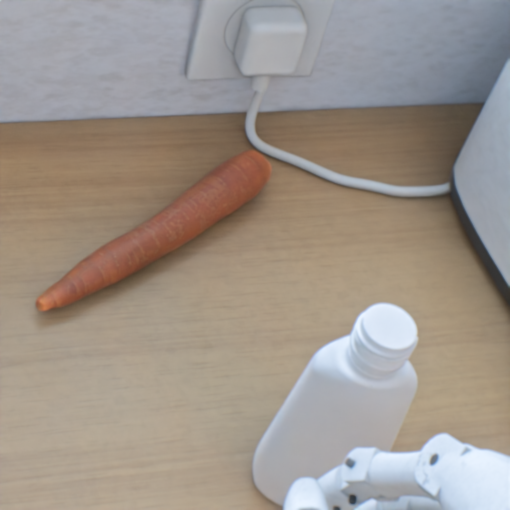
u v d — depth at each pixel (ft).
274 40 1.973
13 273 1.885
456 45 2.211
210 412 1.711
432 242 2.017
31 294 1.855
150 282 1.895
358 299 1.903
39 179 2.056
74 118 2.203
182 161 2.122
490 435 1.715
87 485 1.602
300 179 2.112
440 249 2.005
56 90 2.138
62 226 1.974
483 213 1.944
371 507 1.115
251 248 1.971
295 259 1.960
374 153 2.184
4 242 1.935
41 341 1.786
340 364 1.357
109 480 1.611
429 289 1.932
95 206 2.016
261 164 2.011
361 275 1.944
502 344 1.853
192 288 1.892
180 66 2.140
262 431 1.692
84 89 2.148
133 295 1.871
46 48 2.055
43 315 1.825
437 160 2.184
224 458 1.653
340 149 2.184
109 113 2.207
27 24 2.005
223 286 1.901
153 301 1.865
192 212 1.924
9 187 2.034
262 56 1.998
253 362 1.788
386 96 2.293
